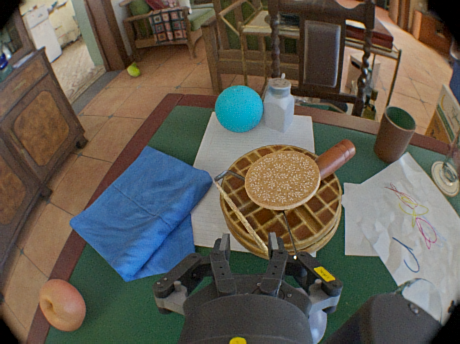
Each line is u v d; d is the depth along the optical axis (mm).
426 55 2381
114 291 303
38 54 1028
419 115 1507
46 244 1176
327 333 236
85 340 248
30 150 1189
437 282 227
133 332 262
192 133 494
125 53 2446
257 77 1979
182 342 94
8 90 903
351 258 295
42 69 1117
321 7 631
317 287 150
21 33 932
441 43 2507
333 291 139
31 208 1245
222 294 140
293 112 462
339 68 777
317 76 819
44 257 1117
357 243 306
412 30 2947
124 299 295
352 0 4805
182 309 146
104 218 382
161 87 2076
